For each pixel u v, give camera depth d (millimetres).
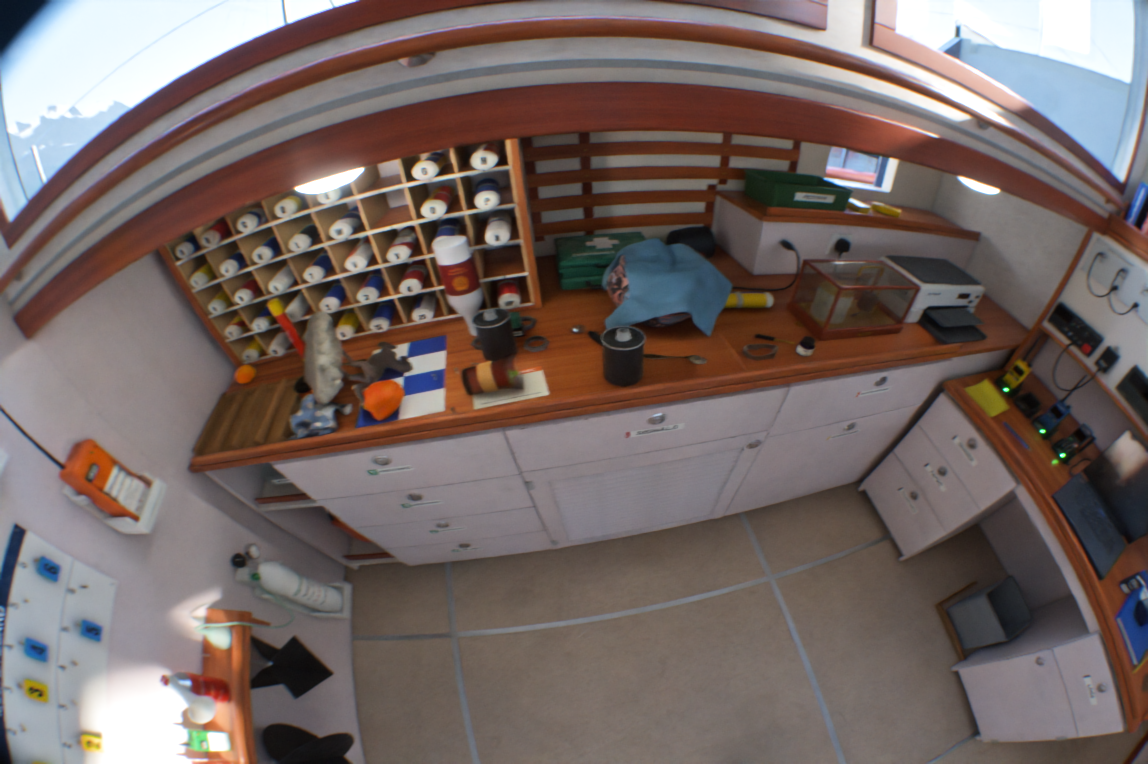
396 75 248
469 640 1189
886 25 223
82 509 324
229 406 804
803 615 1216
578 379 845
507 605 1293
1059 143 322
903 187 1235
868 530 1438
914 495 1213
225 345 857
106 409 452
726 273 1187
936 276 932
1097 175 367
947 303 962
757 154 1096
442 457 834
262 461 710
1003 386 973
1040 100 525
